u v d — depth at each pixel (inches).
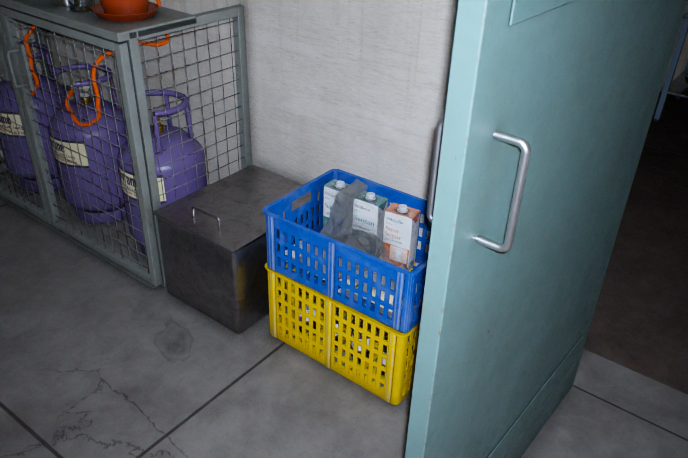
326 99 82.85
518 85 33.07
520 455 66.81
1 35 87.67
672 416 73.52
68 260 96.08
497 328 45.14
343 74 79.53
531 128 36.62
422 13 69.60
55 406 72.23
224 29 89.13
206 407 72.59
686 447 69.88
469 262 36.54
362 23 74.82
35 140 94.39
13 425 69.87
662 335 85.37
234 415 71.71
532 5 30.61
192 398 73.68
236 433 69.61
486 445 54.34
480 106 30.50
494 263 39.87
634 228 108.43
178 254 83.88
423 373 39.17
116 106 100.10
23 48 86.03
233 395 74.21
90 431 69.40
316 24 78.99
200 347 80.86
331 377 77.04
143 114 77.89
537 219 43.43
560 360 65.68
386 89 76.47
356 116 80.94
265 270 82.56
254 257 79.78
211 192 87.85
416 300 67.00
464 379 43.40
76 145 96.50
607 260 66.21
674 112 154.55
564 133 41.42
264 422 70.98
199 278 83.10
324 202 80.44
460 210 32.99
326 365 77.97
